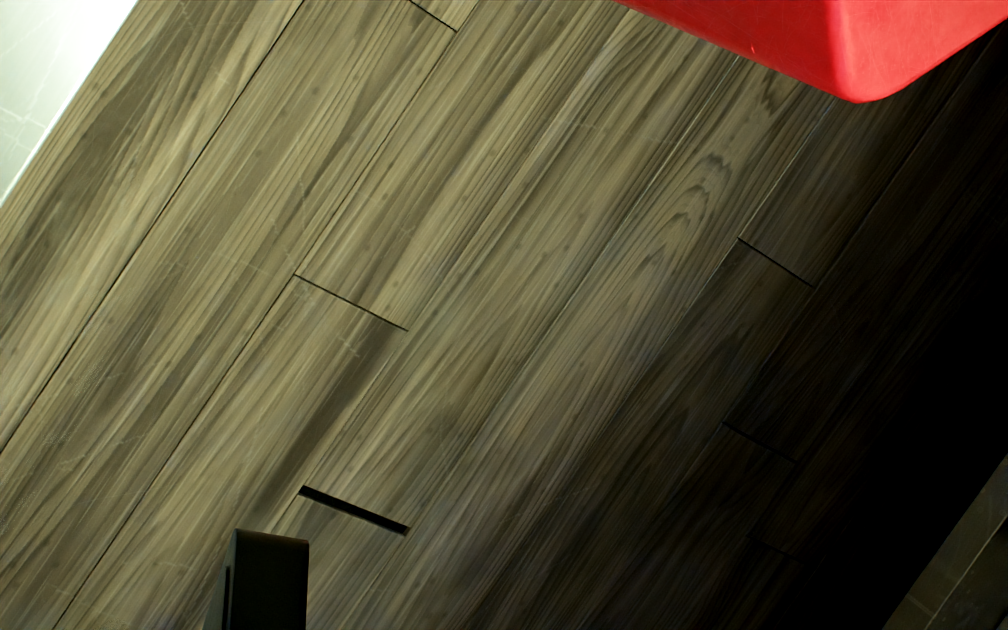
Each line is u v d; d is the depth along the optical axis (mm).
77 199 1528
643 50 1777
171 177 1566
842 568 2299
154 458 1680
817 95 1926
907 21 1203
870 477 2250
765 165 1930
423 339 1787
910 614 2110
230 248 1627
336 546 1841
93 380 1611
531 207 1787
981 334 2245
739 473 2118
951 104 2040
